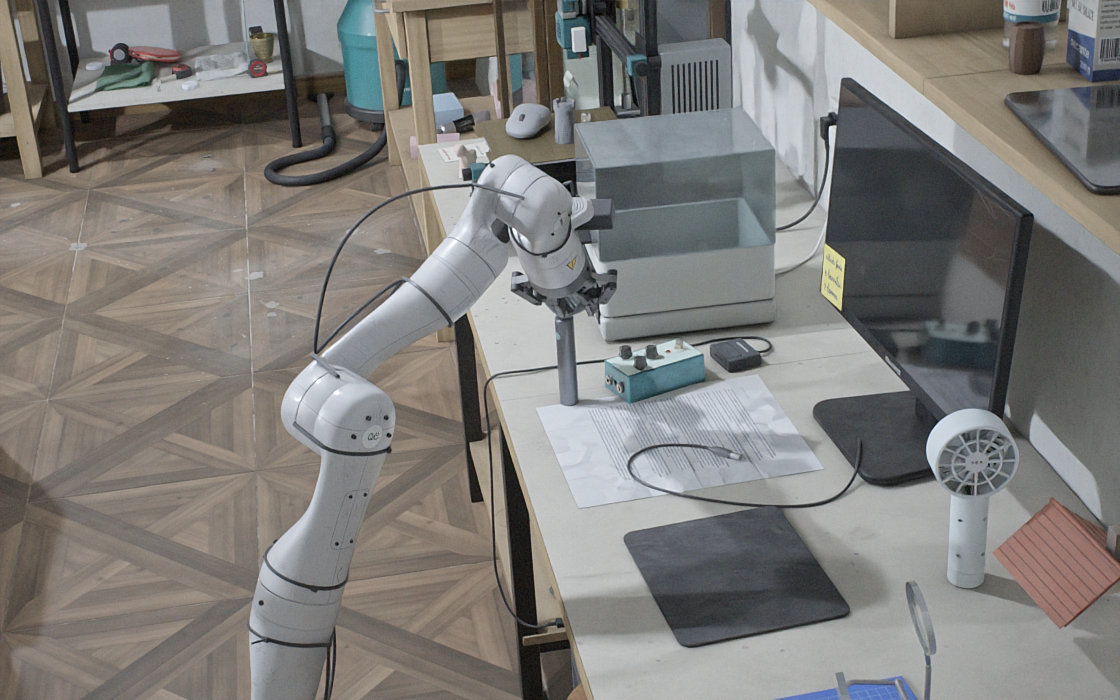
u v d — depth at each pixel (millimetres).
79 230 5017
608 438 2183
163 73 5636
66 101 5376
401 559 3348
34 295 4608
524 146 2864
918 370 2023
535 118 2900
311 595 1805
